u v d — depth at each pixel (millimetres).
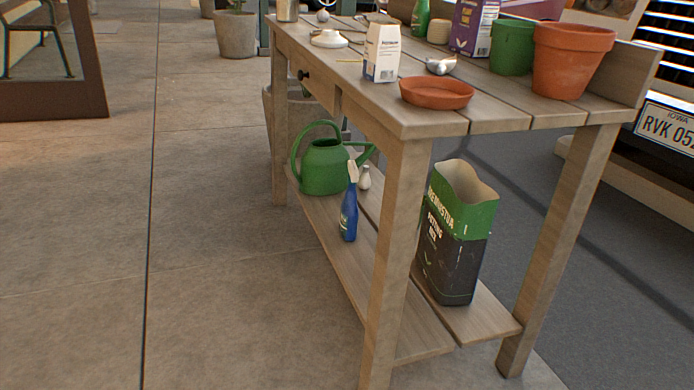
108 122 2895
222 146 2677
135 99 3329
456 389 1281
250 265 1712
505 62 1081
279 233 1913
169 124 2933
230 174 2365
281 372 1294
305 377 1284
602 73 967
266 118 2304
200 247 1791
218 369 1289
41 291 1521
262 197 2173
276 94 1837
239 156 2569
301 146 2261
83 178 2224
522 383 1314
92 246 1752
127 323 1419
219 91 3638
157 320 1438
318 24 1621
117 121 2921
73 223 1880
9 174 2212
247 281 1630
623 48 916
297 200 2170
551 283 1153
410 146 786
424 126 750
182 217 1973
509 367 1302
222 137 2799
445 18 1501
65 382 1220
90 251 1724
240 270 1682
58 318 1418
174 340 1371
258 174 2385
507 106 867
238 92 3648
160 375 1259
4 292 1503
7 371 1239
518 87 1002
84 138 2650
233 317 1470
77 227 1857
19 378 1222
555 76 907
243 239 1858
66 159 2395
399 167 807
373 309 1011
